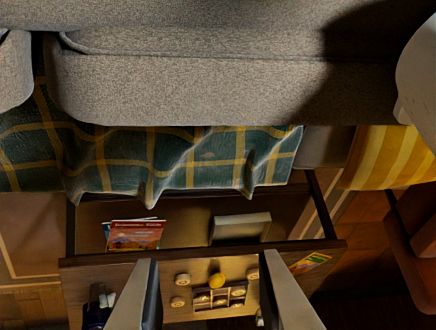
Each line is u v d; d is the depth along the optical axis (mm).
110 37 432
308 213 2388
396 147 1043
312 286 2024
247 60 451
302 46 470
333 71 469
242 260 1719
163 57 434
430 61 389
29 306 2773
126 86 437
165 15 434
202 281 1812
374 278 3254
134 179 1189
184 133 1063
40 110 969
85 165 1101
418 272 1991
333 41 477
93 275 1635
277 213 2055
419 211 1985
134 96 446
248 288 1885
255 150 1141
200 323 3193
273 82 463
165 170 1129
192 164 1177
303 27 469
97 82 431
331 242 1778
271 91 470
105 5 417
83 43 432
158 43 441
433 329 3160
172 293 1858
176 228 2027
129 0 416
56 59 428
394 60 491
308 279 1955
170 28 445
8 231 2108
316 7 452
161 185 1171
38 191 1170
